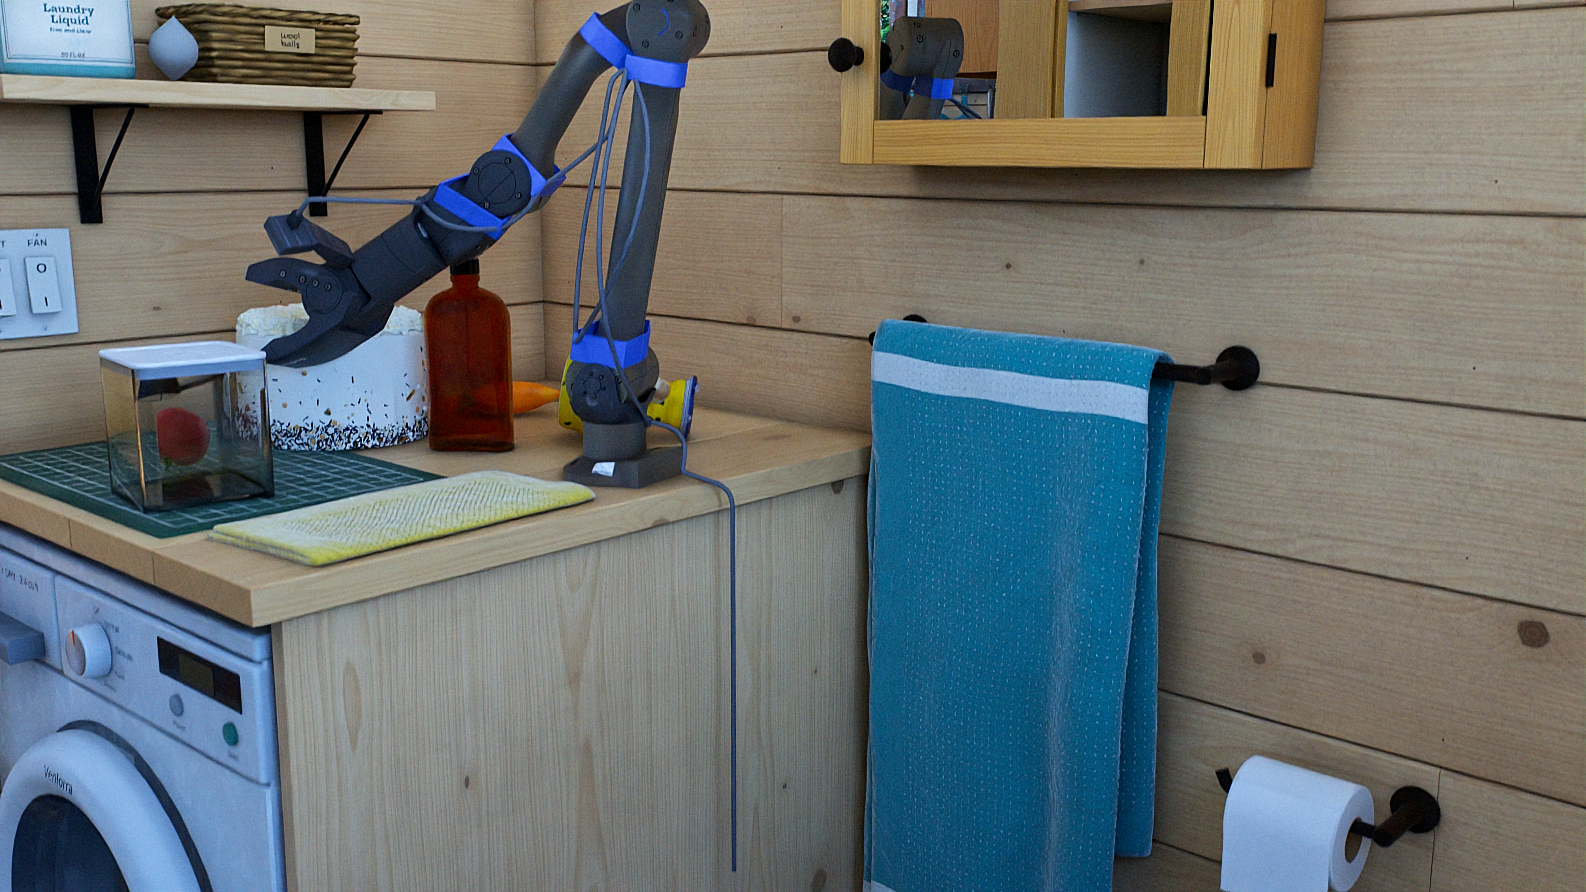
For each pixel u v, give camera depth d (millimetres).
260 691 1193
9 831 1506
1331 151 1331
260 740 1201
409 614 1251
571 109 1445
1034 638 1514
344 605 1203
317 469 1526
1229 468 1440
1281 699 1438
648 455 1478
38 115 1590
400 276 1490
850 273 1729
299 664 1180
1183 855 1537
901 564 1613
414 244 1477
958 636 1572
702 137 1861
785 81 1755
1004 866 1582
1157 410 1424
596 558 1400
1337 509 1373
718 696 1554
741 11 1787
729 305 1870
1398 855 1381
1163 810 1545
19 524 1424
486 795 1339
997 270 1589
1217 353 1431
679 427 1681
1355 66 1307
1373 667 1372
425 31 1924
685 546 1488
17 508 1422
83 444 1649
